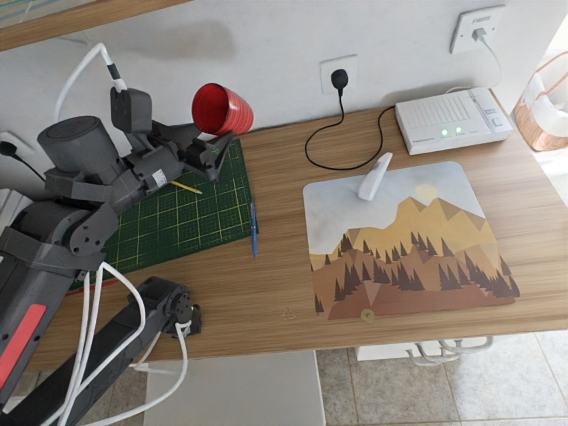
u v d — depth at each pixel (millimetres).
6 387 276
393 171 659
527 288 496
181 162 399
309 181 694
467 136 626
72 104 730
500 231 551
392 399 1070
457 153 652
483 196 591
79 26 373
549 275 499
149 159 377
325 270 578
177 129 452
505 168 611
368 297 537
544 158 1413
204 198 727
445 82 728
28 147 834
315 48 640
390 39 631
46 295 295
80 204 334
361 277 557
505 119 628
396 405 1059
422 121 669
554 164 1377
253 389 773
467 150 650
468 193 598
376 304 529
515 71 711
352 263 574
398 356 1065
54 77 668
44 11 375
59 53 623
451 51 646
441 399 1042
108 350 392
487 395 1022
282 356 788
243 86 710
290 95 738
